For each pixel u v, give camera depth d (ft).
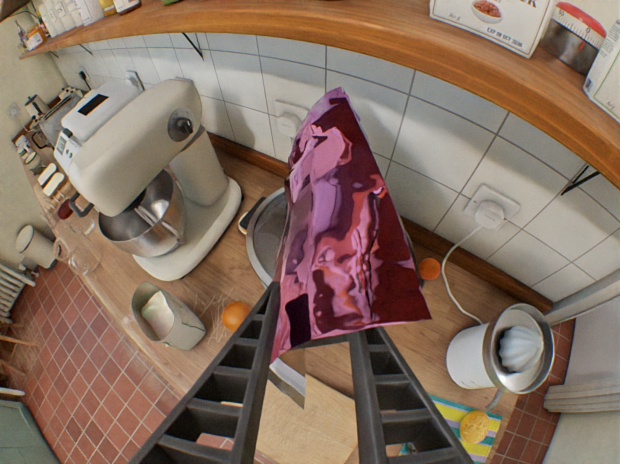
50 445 3.019
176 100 1.376
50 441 3.075
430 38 0.386
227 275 1.989
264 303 0.335
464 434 1.217
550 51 0.460
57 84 4.094
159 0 0.934
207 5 0.617
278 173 2.427
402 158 1.551
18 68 2.935
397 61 0.457
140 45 1.949
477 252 1.742
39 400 3.561
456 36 0.409
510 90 0.353
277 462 1.305
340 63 1.257
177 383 1.580
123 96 1.846
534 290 1.584
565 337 3.832
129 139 1.214
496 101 0.389
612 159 0.268
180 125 1.433
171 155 1.541
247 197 2.352
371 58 1.136
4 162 3.645
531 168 1.018
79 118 1.770
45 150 3.266
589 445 1.730
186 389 1.561
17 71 2.951
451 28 0.441
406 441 0.198
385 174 1.749
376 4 0.521
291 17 0.489
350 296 0.323
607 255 0.913
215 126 2.471
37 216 5.086
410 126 1.335
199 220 2.115
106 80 2.992
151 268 1.923
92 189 1.135
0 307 4.075
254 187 2.406
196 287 1.948
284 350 0.333
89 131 1.701
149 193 1.987
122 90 1.901
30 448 2.375
